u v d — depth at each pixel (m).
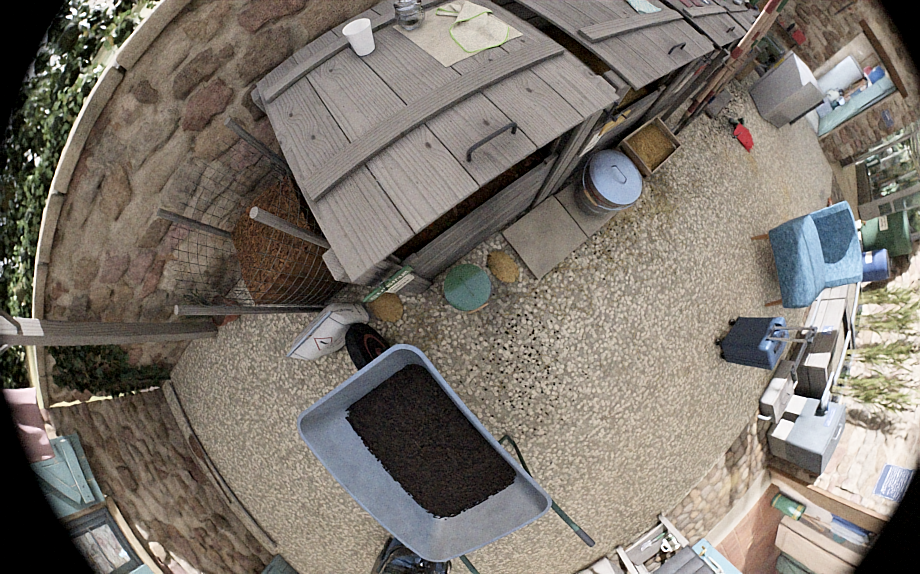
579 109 0.539
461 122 0.532
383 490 0.824
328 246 0.878
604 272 1.410
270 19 0.467
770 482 1.086
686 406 1.287
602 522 1.179
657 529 1.061
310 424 0.794
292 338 1.364
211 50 0.394
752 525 0.995
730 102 1.633
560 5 0.608
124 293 0.606
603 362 1.345
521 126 0.531
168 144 0.500
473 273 1.201
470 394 1.327
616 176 1.116
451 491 0.889
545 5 0.606
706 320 1.364
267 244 0.847
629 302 1.388
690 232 1.442
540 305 1.388
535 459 1.270
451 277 1.200
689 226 1.448
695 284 1.397
